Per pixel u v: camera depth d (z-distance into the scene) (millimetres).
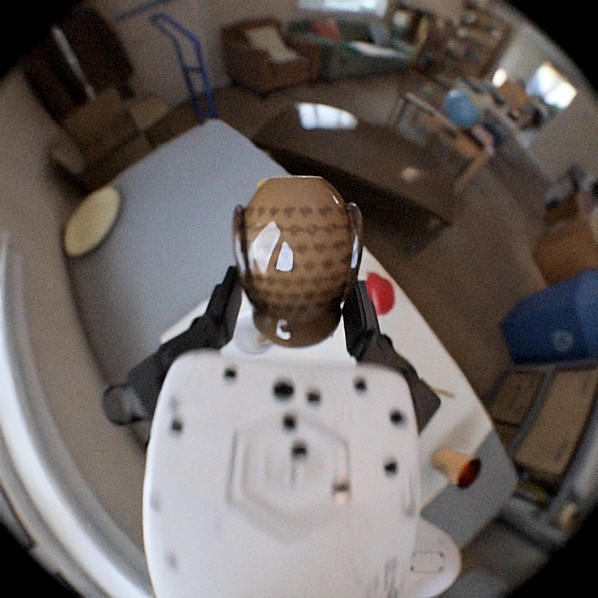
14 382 154
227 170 584
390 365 104
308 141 1022
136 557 143
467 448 388
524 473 451
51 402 234
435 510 354
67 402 274
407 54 1841
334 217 103
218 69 1674
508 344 1195
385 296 412
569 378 551
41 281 349
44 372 254
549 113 2271
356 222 113
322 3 1258
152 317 467
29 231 342
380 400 72
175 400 66
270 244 102
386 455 59
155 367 91
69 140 599
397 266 1332
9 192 261
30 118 353
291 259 103
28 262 315
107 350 440
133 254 507
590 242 769
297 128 1054
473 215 1505
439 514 348
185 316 472
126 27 642
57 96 486
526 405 730
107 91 599
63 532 93
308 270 106
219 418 63
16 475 101
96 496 190
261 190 105
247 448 58
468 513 339
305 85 1942
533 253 1470
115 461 291
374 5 1381
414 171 1006
